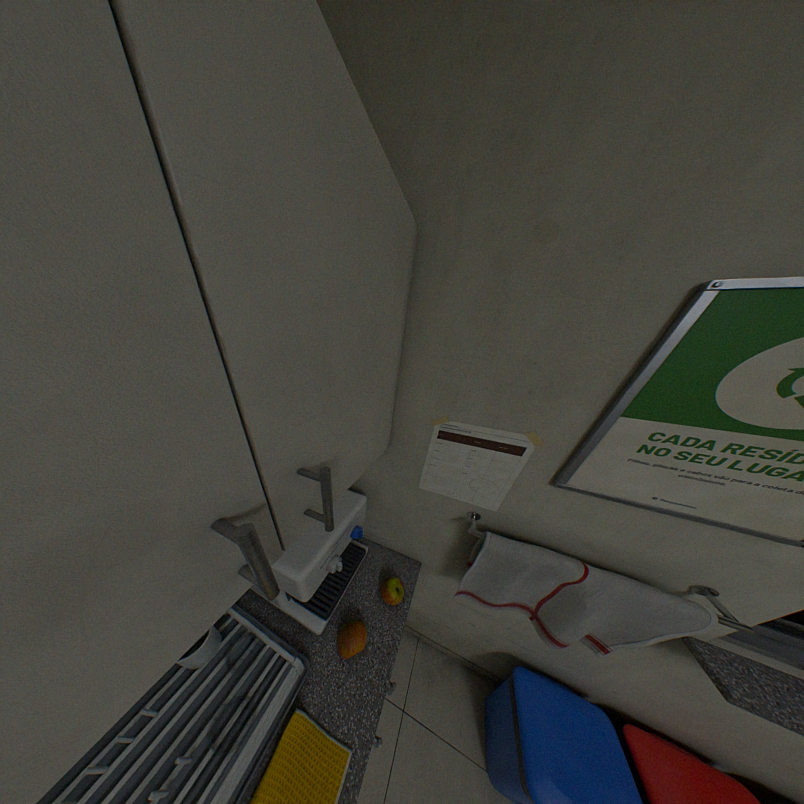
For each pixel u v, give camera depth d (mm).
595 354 300
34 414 75
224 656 471
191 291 103
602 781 510
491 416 400
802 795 509
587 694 678
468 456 458
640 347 279
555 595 453
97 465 92
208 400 124
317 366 202
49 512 84
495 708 746
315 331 186
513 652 743
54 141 64
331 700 424
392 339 349
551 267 279
